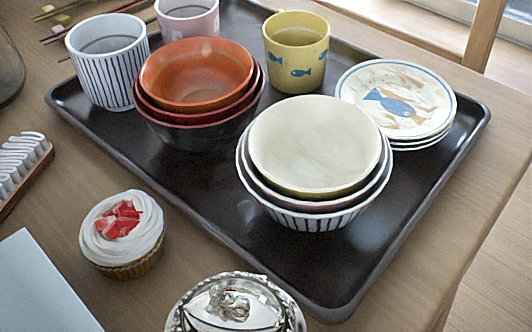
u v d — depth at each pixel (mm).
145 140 535
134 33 573
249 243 441
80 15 737
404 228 435
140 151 523
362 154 451
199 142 471
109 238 398
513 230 1329
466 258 443
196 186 489
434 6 2189
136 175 482
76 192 488
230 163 513
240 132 493
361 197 409
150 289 413
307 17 612
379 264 408
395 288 418
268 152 454
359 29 724
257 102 489
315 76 588
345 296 404
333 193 390
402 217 465
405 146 510
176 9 636
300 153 470
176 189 485
